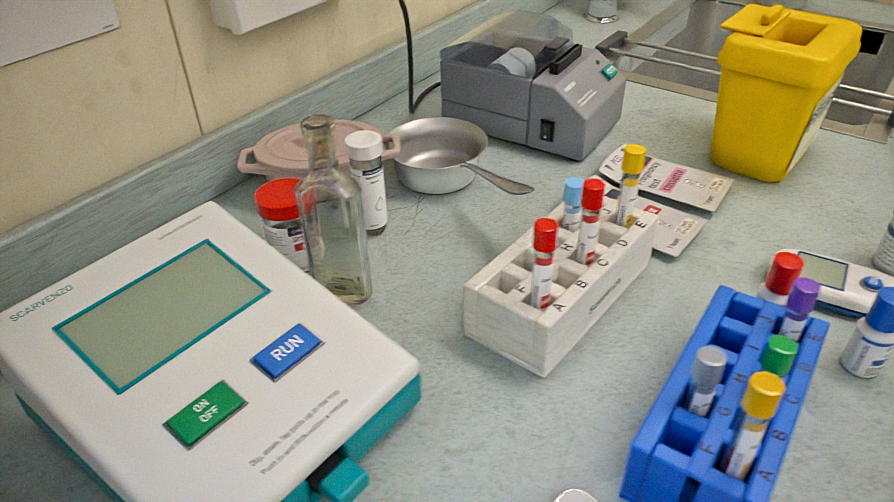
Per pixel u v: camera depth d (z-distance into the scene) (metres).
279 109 0.691
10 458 0.433
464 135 0.696
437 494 0.406
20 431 0.449
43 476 0.422
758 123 0.636
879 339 0.447
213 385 0.396
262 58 0.670
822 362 0.482
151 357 0.402
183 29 0.590
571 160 0.708
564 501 0.392
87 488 0.415
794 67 0.587
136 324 0.416
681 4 1.074
